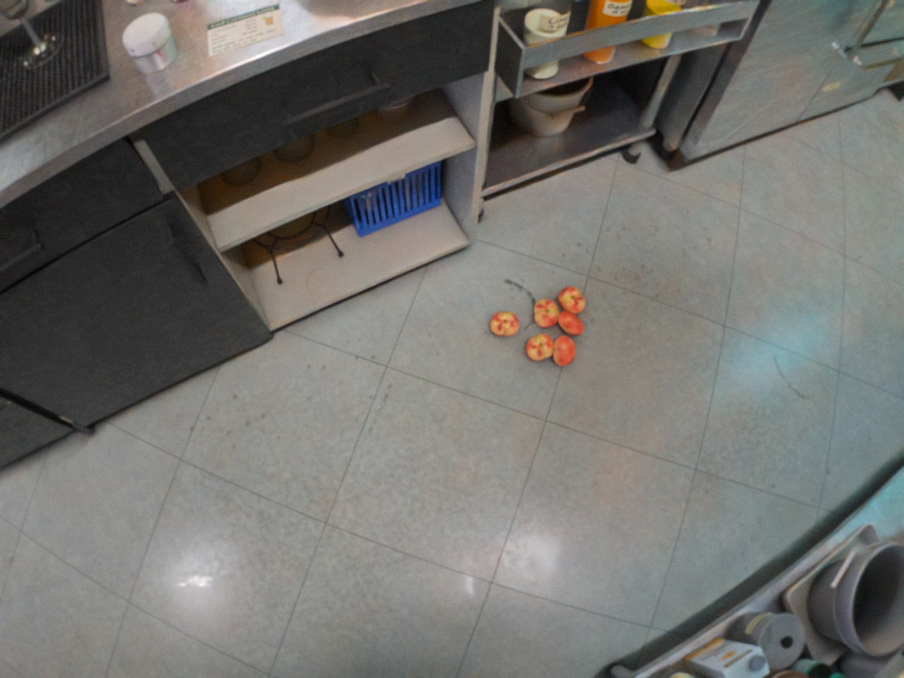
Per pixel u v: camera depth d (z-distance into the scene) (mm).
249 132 775
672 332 1503
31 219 683
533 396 1447
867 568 1064
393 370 1467
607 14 892
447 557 1321
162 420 1418
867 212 1653
